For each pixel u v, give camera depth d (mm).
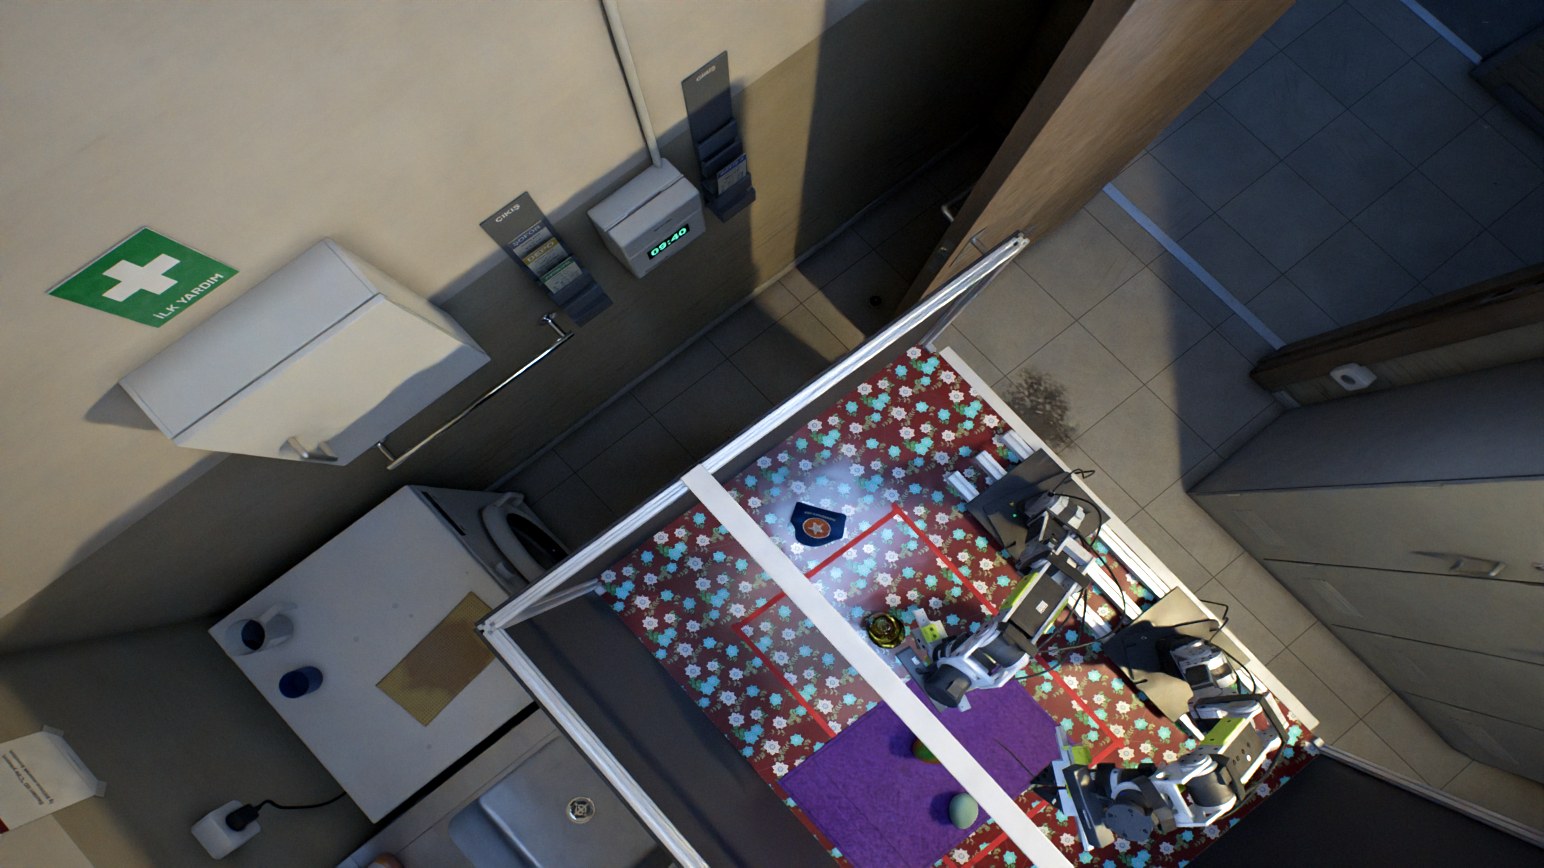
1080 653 1772
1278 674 2594
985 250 1698
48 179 708
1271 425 2680
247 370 996
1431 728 2572
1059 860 1032
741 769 1645
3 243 732
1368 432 2109
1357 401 2350
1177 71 1468
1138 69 1217
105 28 632
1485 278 2780
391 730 1749
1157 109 1751
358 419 1256
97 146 712
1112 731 1750
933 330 1719
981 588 1791
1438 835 1383
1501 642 1901
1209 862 1674
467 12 860
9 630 1345
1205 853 1704
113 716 1486
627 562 1797
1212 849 1701
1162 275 2778
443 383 1355
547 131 1142
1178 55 1329
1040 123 1151
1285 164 2836
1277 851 1582
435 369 1286
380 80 861
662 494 1111
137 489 1234
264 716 1808
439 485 2243
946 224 2801
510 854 1800
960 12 1795
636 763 1188
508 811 1850
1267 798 1728
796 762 1739
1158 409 2713
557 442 2676
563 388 2234
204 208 851
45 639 1459
